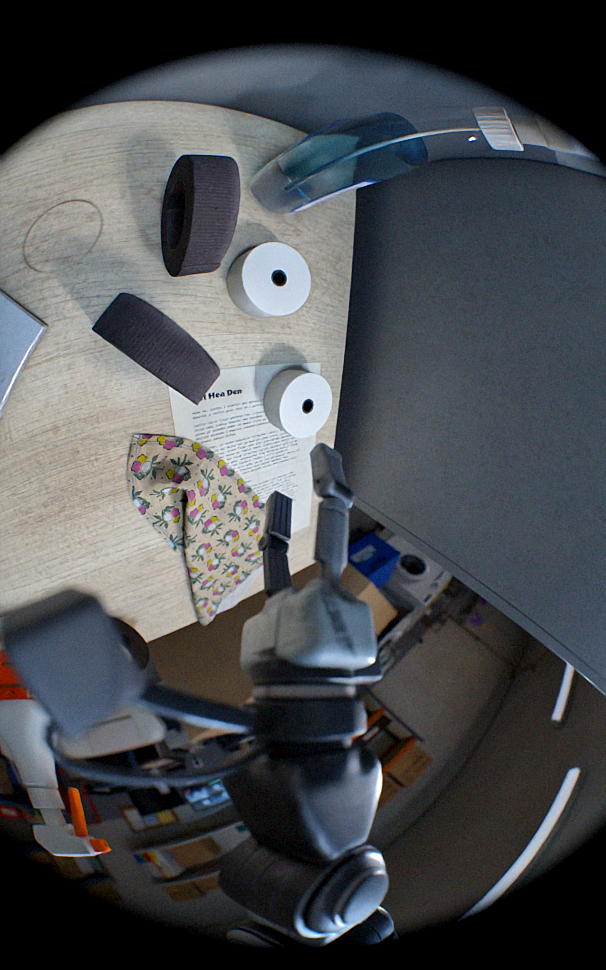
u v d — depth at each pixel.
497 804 0.453
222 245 0.099
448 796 0.942
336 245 0.195
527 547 0.200
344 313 0.252
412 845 0.533
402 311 0.238
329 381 0.291
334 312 0.244
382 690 2.156
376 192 0.167
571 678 0.891
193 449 0.229
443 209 0.130
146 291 0.135
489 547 0.241
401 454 0.312
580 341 0.101
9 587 0.143
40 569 0.168
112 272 0.109
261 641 0.091
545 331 0.126
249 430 0.259
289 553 0.409
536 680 1.438
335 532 0.110
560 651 0.163
